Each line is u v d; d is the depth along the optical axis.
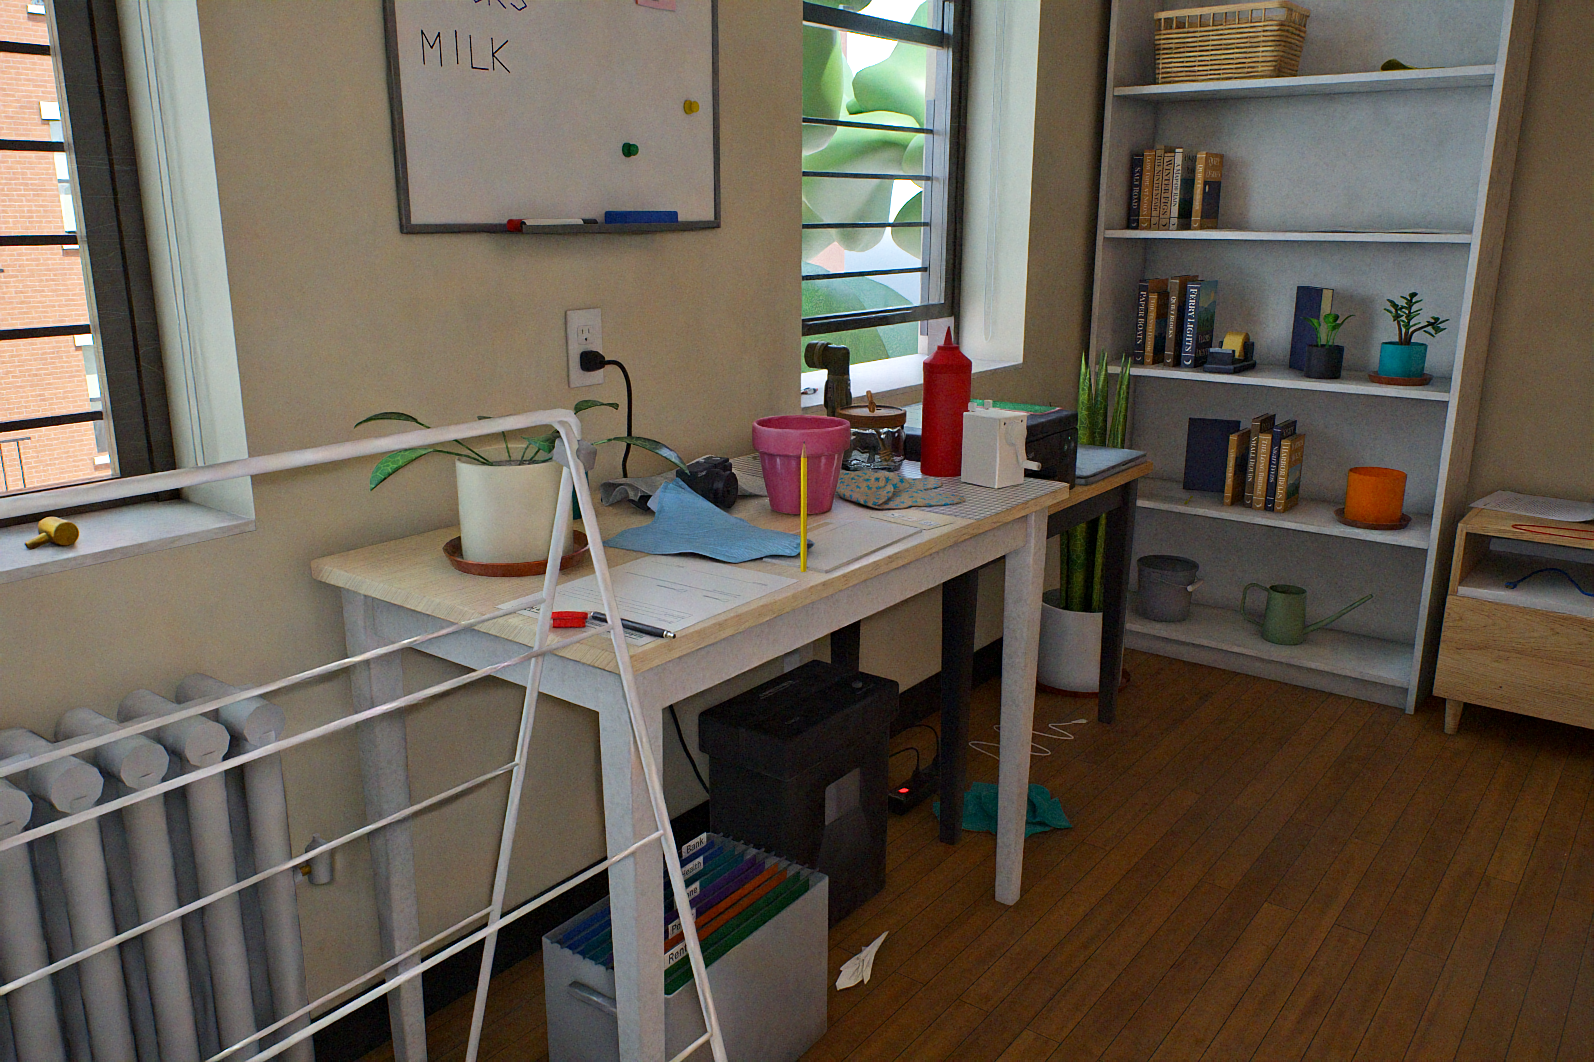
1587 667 2.593
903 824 2.416
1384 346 2.901
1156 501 3.238
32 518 1.472
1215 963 1.972
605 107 1.827
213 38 1.368
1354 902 2.145
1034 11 2.827
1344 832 2.386
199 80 1.374
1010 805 2.089
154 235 1.506
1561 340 2.875
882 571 1.559
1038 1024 1.824
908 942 2.028
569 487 1.163
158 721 0.922
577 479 1.125
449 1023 1.826
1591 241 2.800
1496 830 2.394
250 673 1.525
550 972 1.598
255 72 1.411
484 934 0.992
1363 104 3.002
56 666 1.342
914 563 1.693
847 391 2.108
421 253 1.623
